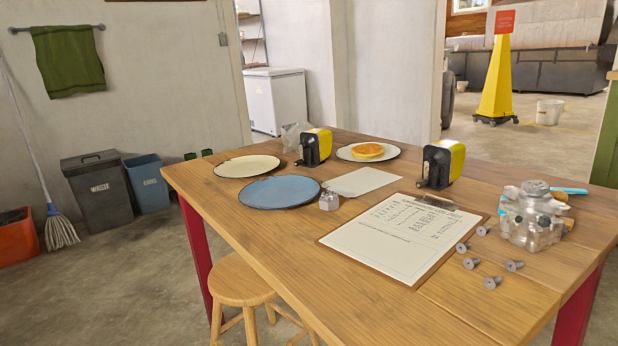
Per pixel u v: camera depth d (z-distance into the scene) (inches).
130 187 110.33
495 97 160.69
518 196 24.57
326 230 29.11
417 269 23.00
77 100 96.58
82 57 91.83
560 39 208.53
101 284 73.64
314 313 20.34
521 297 20.19
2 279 78.44
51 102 93.30
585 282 32.84
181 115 114.17
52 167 96.97
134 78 103.49
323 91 169.62
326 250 26.34
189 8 107.67
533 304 19.61
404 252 24.91
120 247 87.40
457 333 18.17
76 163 89.56
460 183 35.74
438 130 126.88
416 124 129.27
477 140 145.80
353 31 142.41
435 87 119.56
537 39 218.22
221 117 122.43
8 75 86.95
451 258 24.16
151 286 71.59
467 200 32.09
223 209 34.57
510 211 24.37
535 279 21.50
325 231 28.97
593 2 191.60
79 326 62.49
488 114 164.32
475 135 152.78
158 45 105.11
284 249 26.94
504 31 155.46
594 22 193.70
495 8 232.93
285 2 175.04
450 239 25.98
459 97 240.40
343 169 42.38
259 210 33.70
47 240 85.94
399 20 122.89
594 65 198.25
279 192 37.01
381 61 134.69
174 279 73.17
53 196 98.79
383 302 20.72
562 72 211.62
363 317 19.74
